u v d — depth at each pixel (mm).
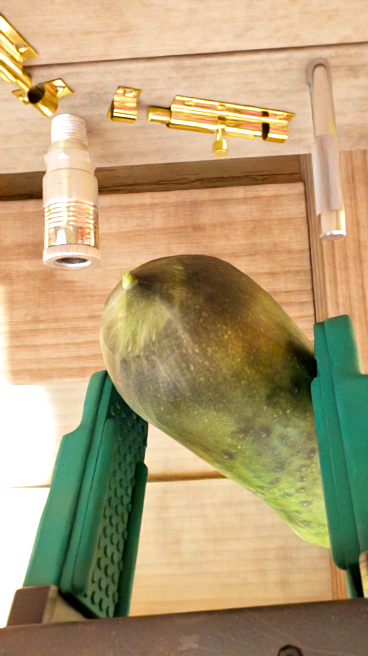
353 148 379
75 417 476
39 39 254
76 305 415
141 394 146
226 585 457
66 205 304
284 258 414
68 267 326
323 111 273
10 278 419
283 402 156
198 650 98
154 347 140
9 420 478
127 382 147
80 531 138
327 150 270
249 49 270
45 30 248
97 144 354
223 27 252
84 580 130
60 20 242
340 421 131
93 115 320
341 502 118
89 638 107
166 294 143
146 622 105
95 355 410
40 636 111
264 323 151
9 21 241
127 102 303
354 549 110
